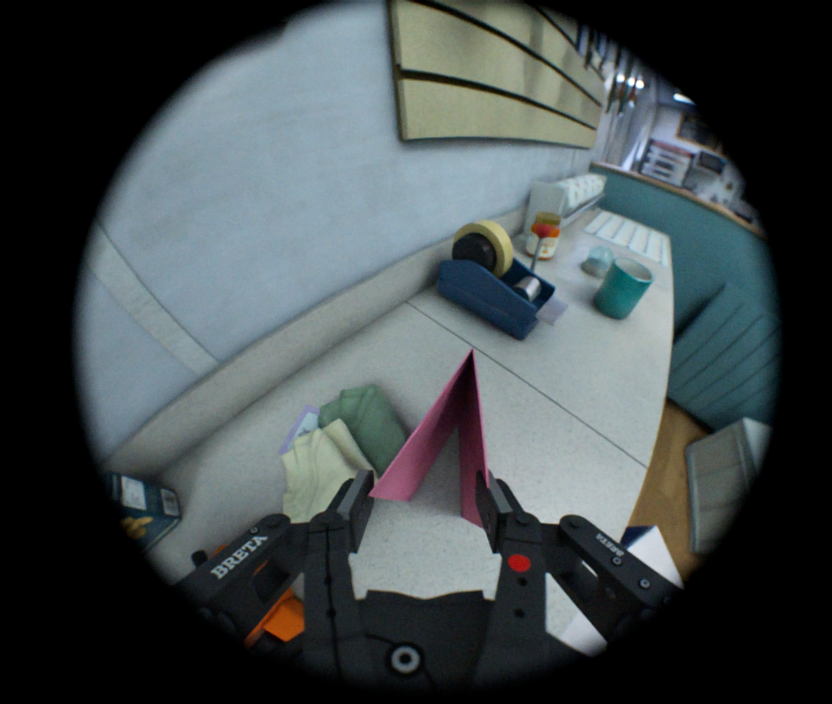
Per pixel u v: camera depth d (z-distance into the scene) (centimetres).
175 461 21.5
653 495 75.2
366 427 23.7
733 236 48.4
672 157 229.4
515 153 41.6
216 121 11.2
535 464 21.7
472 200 41.2
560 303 30.7
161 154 9.5
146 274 13.3
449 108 23.8
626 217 82.6
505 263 30.6
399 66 17.3
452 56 18.6
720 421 74.6
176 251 14.7
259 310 24.5
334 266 29.1
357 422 24.6
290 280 25.6
